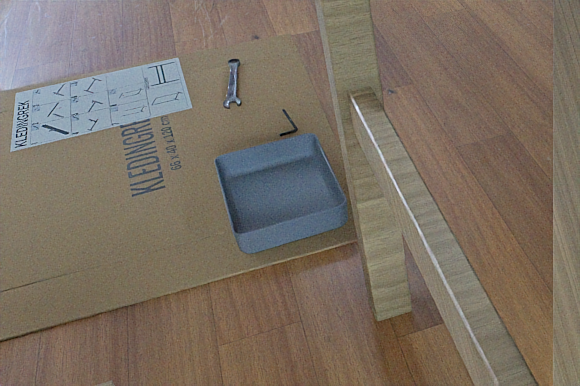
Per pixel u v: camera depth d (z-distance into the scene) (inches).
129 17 66.48
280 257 40.25
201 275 39.37
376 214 33.24
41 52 61.56
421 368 34.13
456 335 21.10
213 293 38.49
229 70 57.46
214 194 44.95
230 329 36.47
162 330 36.59
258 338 35.94
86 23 65.80
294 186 45.02
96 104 54.05
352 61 29.23
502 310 36.78
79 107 53.80
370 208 32.96
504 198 43.83
